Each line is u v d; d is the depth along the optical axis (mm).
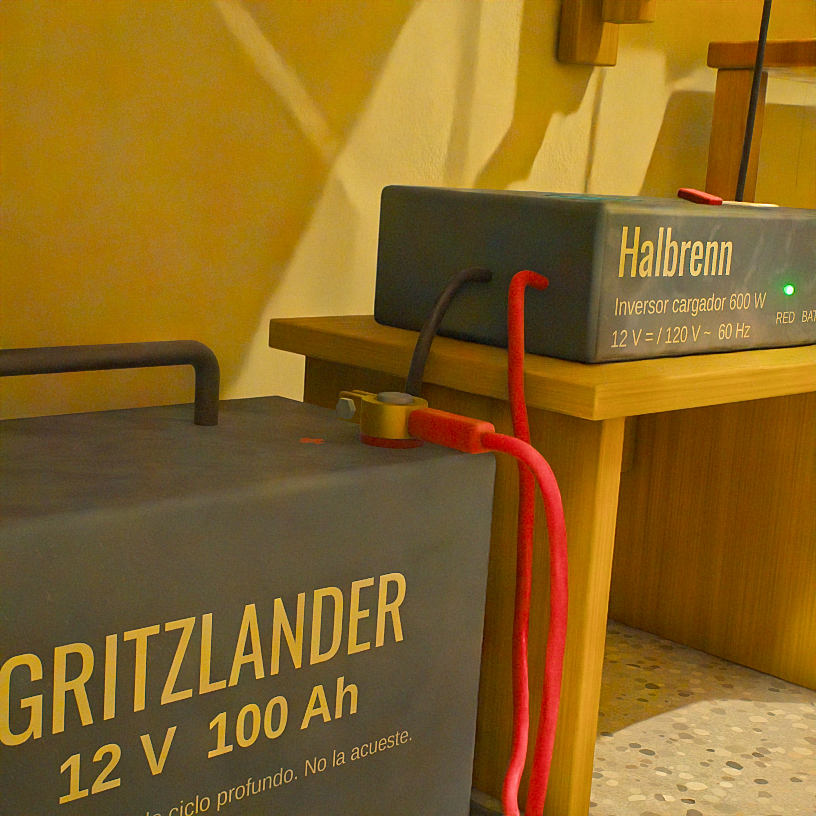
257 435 661
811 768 824
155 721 544
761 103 1164
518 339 687
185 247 860
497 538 739
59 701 512
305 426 690
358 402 673
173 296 860
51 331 806
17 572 491
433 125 990
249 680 575
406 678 642
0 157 766
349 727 621
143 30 814
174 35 829
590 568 696
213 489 552
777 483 956
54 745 514
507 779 677
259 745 585
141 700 538
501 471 733
